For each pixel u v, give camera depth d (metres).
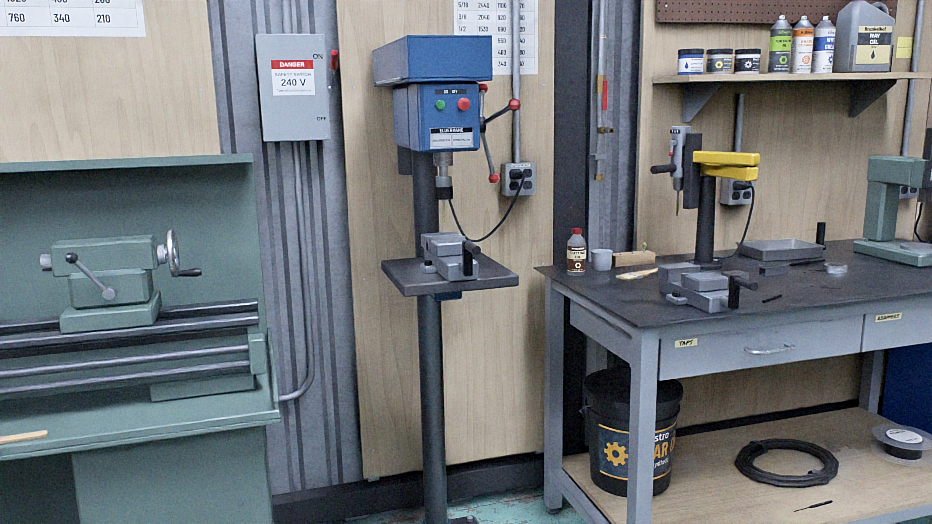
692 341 1.897
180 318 1.863
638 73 2.542
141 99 2.030
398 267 1.933
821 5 2.573
